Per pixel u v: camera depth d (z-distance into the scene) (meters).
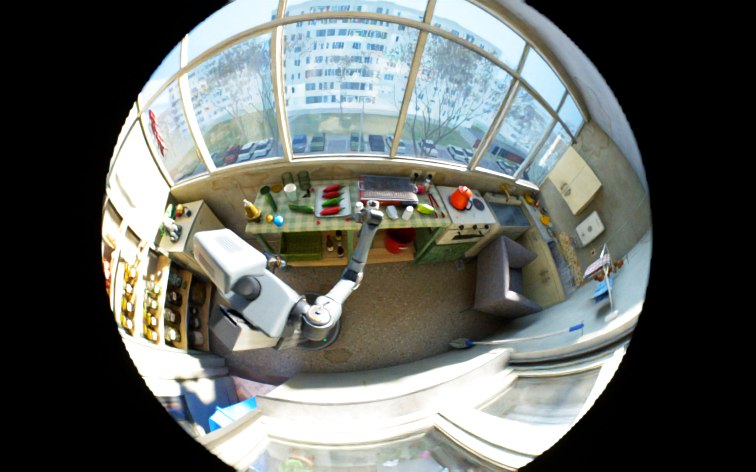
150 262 0.482
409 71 0.662
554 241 1.397
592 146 0.566
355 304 1.587
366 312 1.559
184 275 0.898
